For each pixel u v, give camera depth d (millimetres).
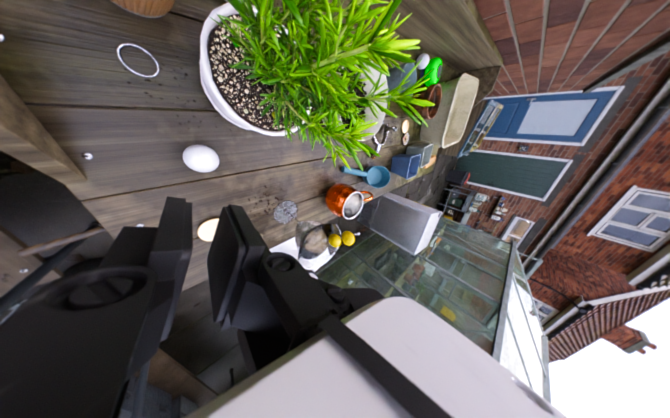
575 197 3359
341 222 1968
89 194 200
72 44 163
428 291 4540
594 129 3021
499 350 1166
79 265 700
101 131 191
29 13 145
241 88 181
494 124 4016
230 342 1458
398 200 1794
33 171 580
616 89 2758
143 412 743
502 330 1277
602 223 5088
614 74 959
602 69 956
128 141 206
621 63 853
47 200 619
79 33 163
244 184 317
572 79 1186
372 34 84
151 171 228
